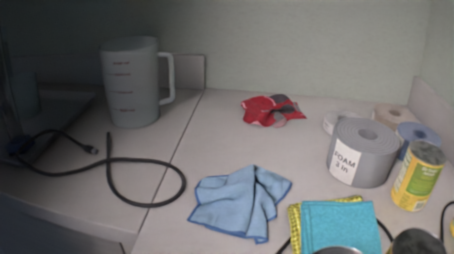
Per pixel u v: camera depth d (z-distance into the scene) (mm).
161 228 406
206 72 842
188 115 712
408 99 788
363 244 349
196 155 571
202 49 812
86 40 834
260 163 553
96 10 786
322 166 545
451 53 568
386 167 466
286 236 398
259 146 603
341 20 723
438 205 424
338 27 734
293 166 545
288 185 492
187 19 776
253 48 793
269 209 438
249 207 426
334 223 388
